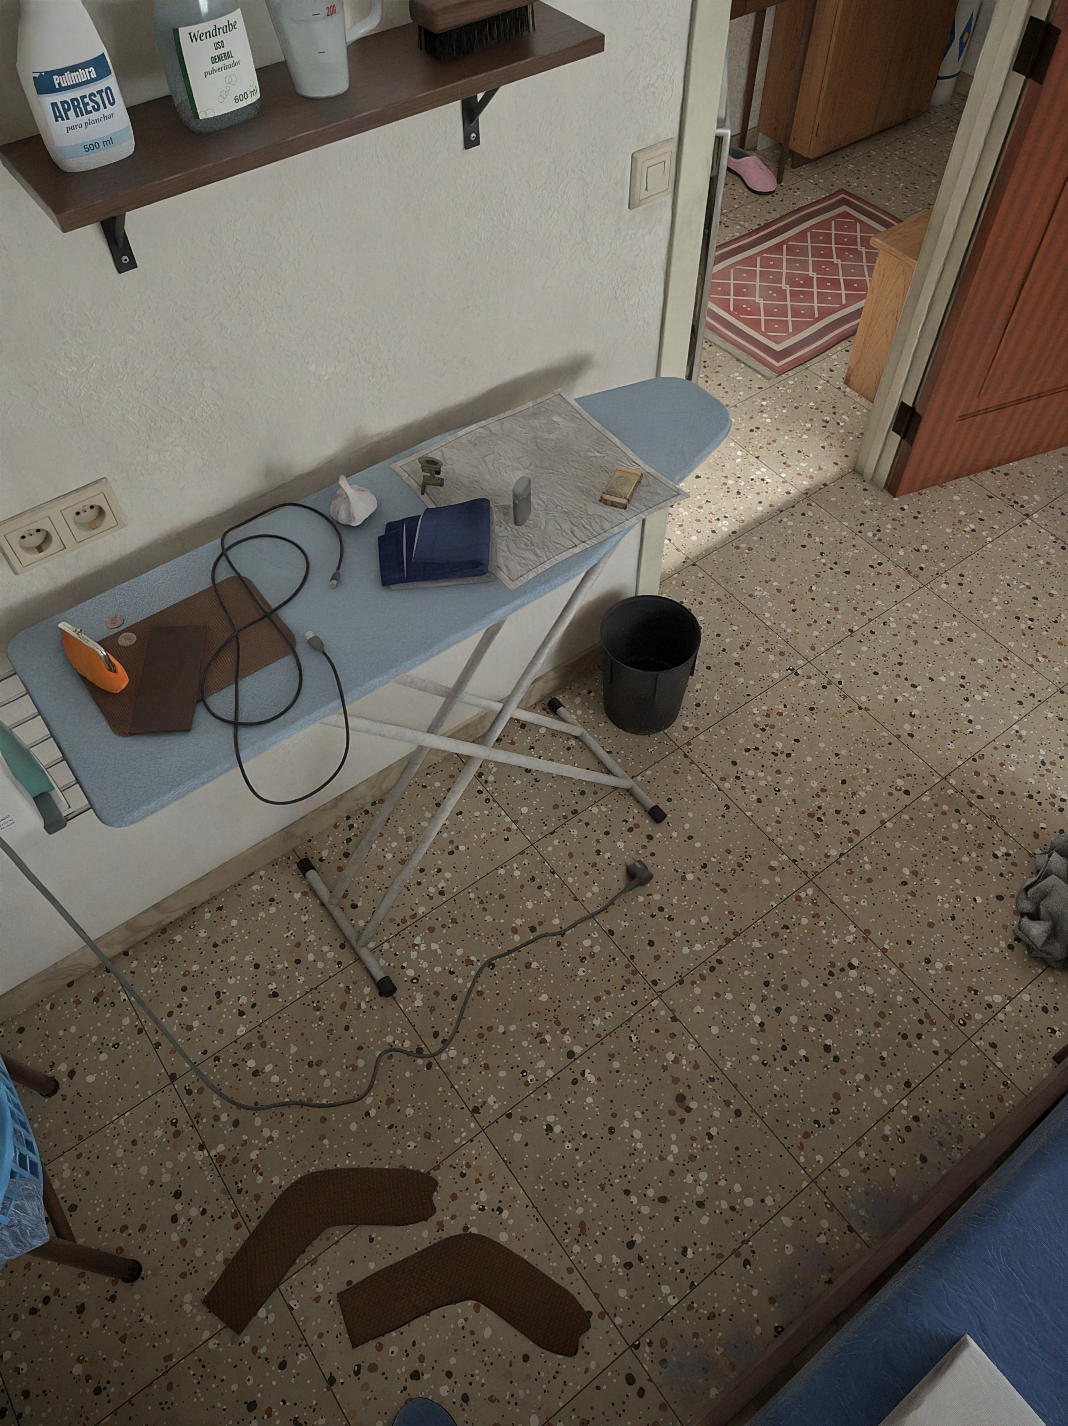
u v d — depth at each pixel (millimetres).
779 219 3469
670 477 1421
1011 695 2286
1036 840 2070
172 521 1372
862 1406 1082
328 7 946
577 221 1454
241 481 1398
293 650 1234
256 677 1219
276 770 1884
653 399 1523
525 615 2048
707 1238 1648
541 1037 1843
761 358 3010
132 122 985
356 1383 1537
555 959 1930
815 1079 1795
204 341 1226
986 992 1885
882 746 2208
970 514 2629
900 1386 1093
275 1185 1701
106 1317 1590
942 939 1947
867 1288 1353
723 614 2435
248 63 953
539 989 1896
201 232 1136
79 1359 1557
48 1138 1748
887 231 2596
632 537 2098
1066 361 2493
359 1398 1526
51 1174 1714
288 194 1168
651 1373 1541
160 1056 1829
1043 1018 1855
